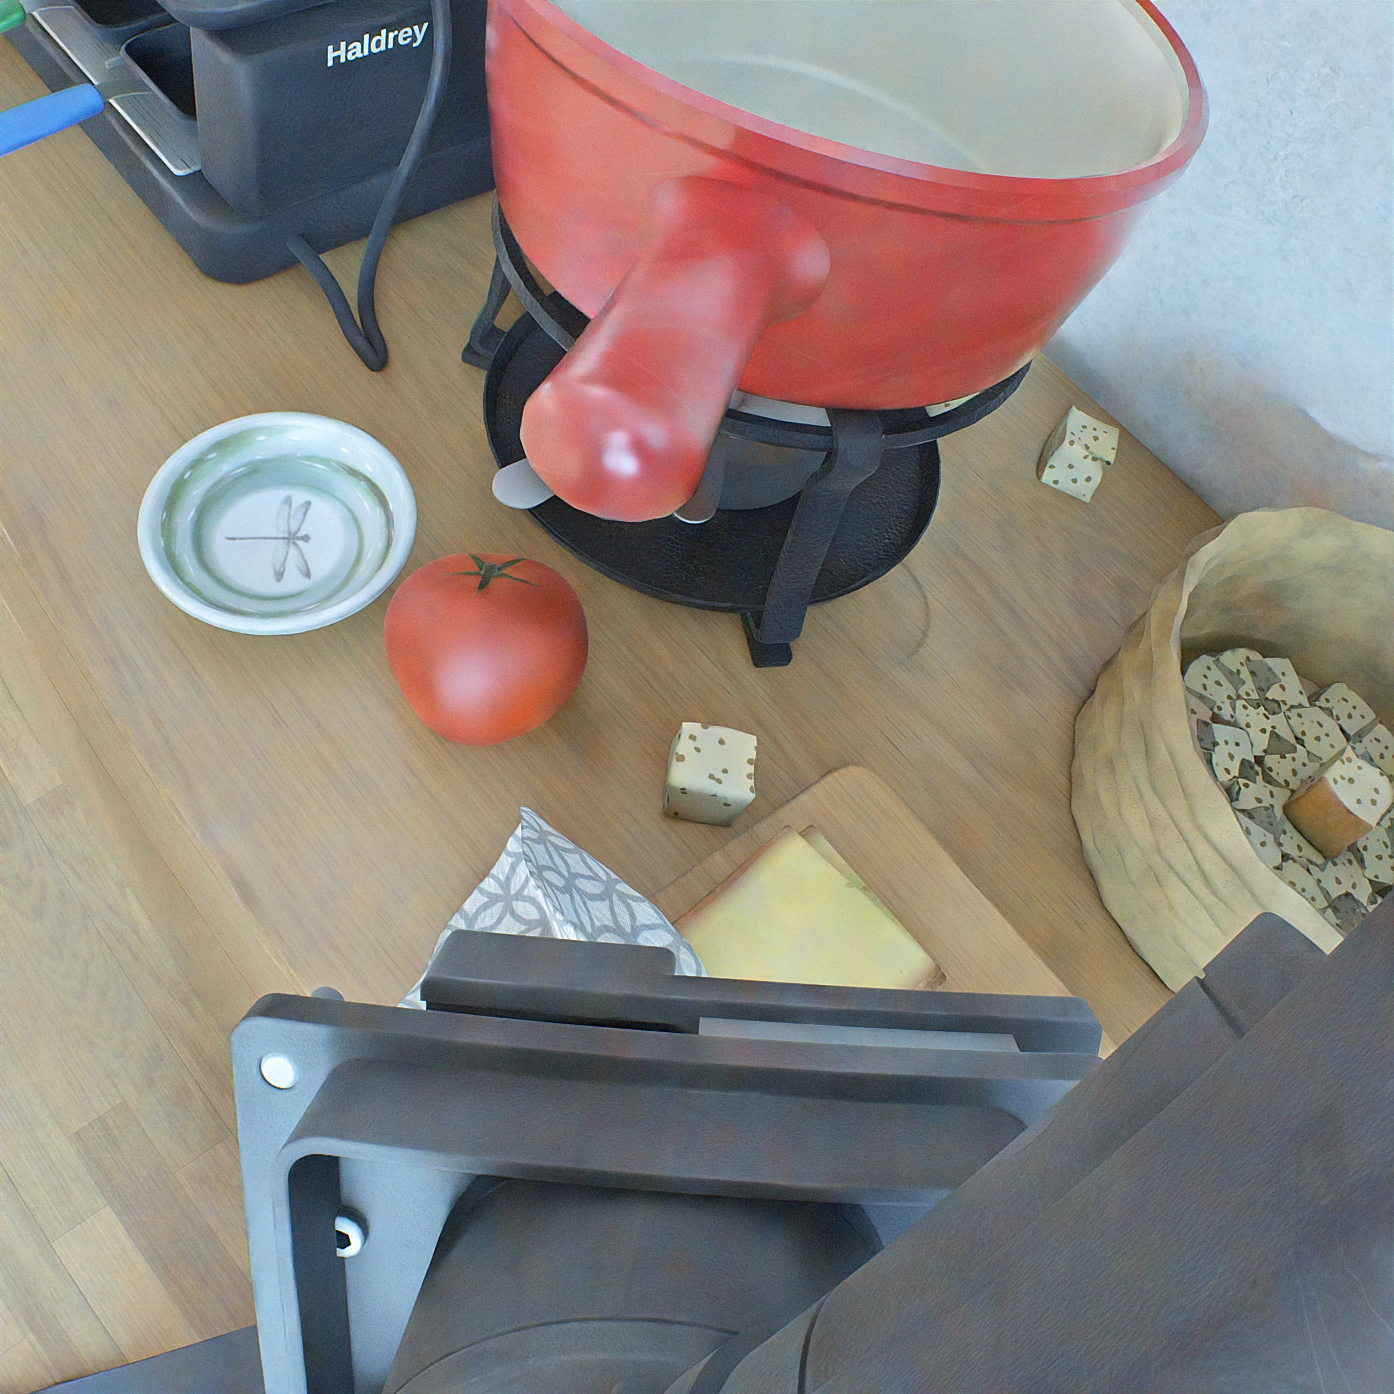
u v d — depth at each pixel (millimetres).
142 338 469
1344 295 450
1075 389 560
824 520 389
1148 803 376
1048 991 381
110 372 457
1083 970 405
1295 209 447
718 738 394
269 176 449
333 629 417
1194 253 495
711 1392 68
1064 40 379
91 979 1112
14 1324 935
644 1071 137
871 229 279
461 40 459
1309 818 409
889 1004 154
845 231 280
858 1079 136
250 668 403
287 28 415
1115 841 399
